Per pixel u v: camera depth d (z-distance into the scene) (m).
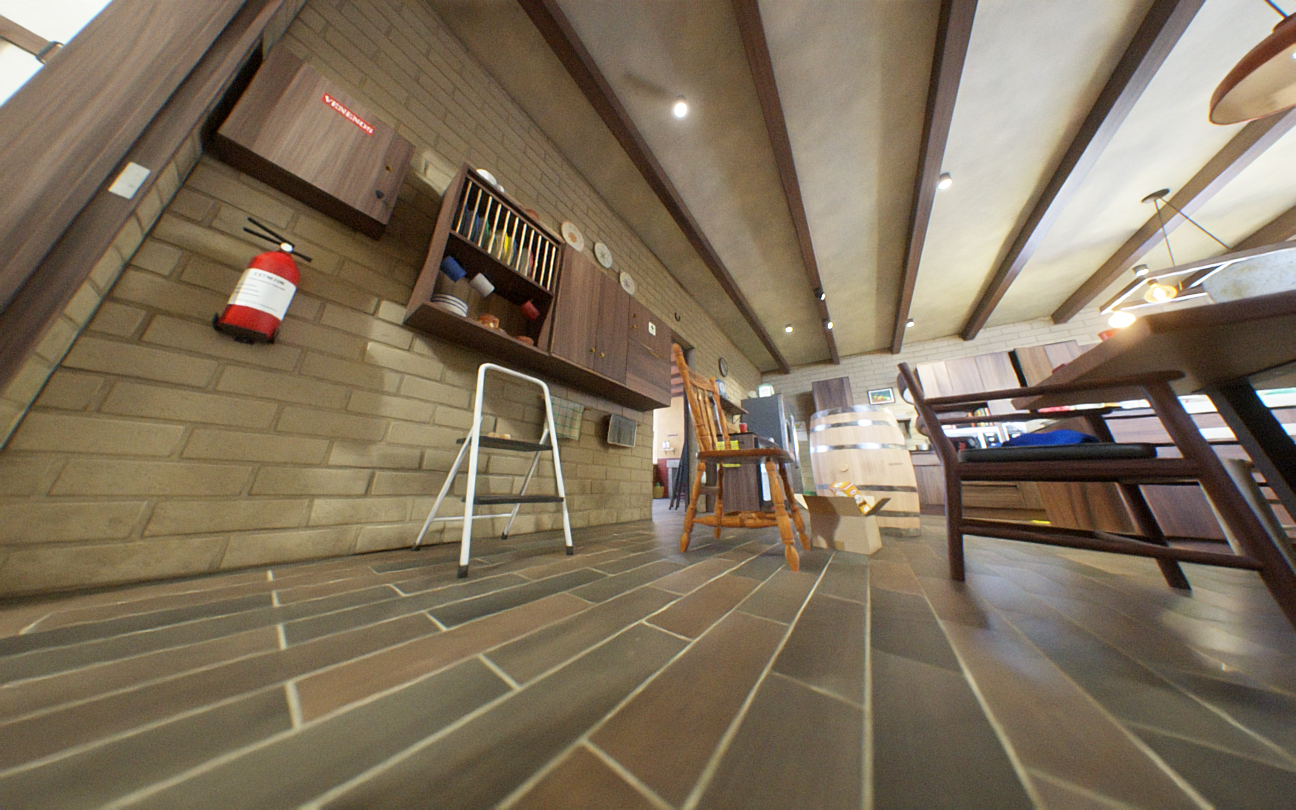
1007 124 2.107
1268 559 0.678
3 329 0.611
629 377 2.136
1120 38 1.698
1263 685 0.479
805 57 1.812
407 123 1.466
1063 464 0.914
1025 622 0.690
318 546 1.020
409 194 1.424
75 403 0.736
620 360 2.080
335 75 1.264
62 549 0.700
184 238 0.900
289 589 0.748
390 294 1.298
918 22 1.663
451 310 1.289
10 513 0.663
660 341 2.588
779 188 2.606
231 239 0.972
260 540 0.926
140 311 0.825
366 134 1.203
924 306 4.182
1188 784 0.307
